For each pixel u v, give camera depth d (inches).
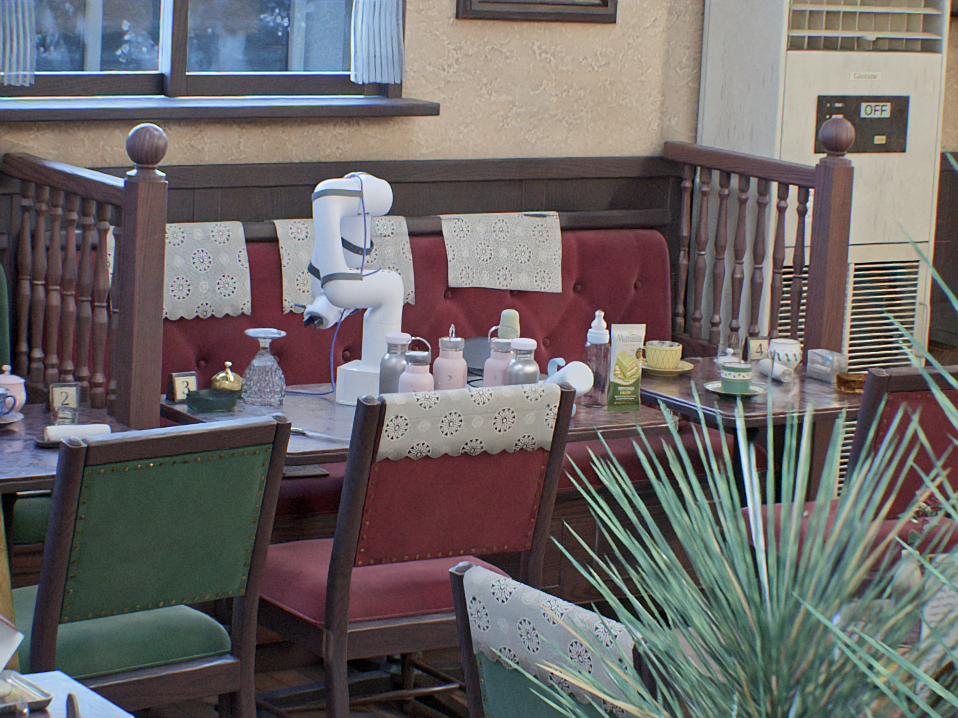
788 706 31.63
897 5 291.07
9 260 250.73
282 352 262.20
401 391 226.37
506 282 275.24
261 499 200.05
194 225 257.23
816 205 268.76
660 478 267.10
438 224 271.78
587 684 33.12
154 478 192.52
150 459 191.77
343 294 234.80
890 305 299.31
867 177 288.54
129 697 197.58
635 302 284.62
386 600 217.14
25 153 247.89
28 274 247.68
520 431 214.98
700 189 284.59
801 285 273.55
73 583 191.46
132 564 194.24
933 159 293.29
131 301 227.88
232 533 199.43
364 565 212.37
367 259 243.50
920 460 235.23
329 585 212.27
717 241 282.82
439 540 215.25
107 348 251.97
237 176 261.66
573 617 150.92
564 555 263.15
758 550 31.88
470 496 215.03
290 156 265.36
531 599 153.94
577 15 279.45
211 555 198.85
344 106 261.70
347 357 266.12
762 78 281.93
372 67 265.99
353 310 265.66
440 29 272.19
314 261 244.19
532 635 154.94
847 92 285.08
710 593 31.43
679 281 288.64
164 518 194.52
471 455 213.48
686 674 29.20
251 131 262.56
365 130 269.46
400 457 209.80
